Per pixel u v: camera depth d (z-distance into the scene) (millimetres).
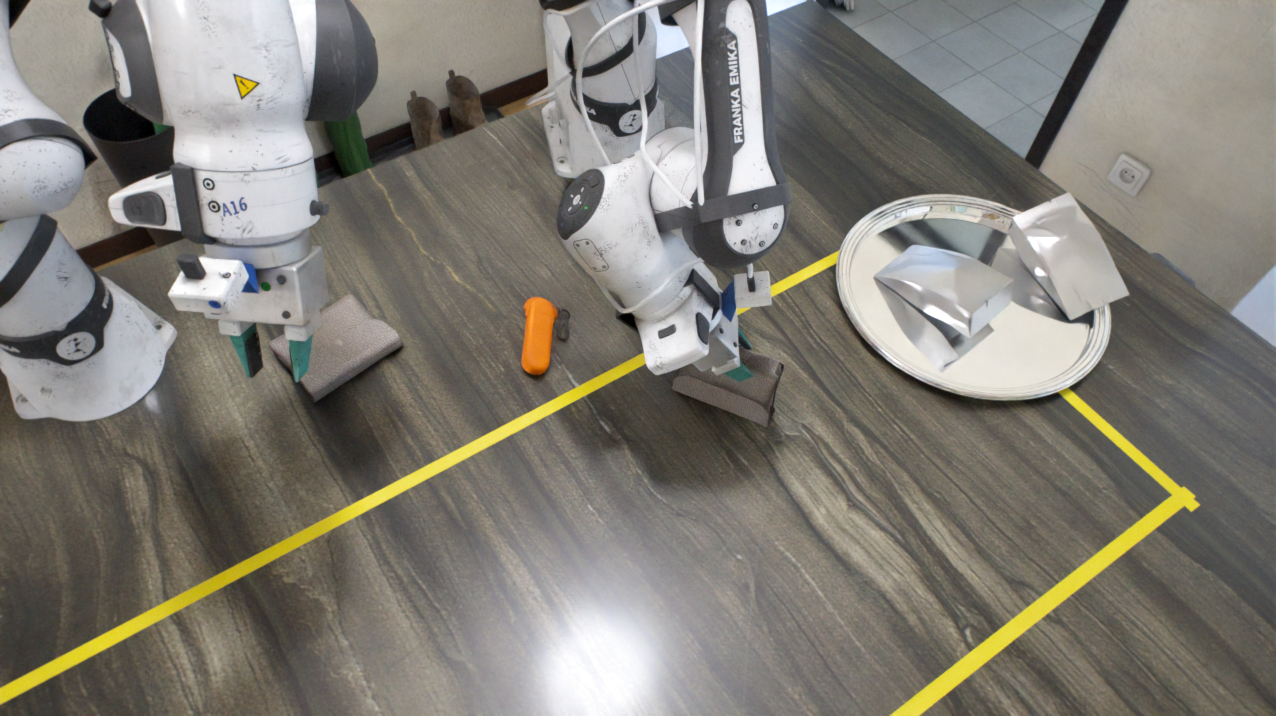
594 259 815
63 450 1003
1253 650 909
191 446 1011
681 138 823
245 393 1055
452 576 928
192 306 568
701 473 1009
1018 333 1143
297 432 1025
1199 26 1829
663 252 834
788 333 1133
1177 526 988
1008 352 1124
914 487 1007
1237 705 876
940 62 2842
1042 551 965
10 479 980
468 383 1073
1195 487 1018
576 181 825
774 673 879
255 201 585
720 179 736
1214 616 929
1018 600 932
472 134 1340
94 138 1814
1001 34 2941
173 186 576
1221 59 1823
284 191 594
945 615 920
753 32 708
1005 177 1318
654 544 956
